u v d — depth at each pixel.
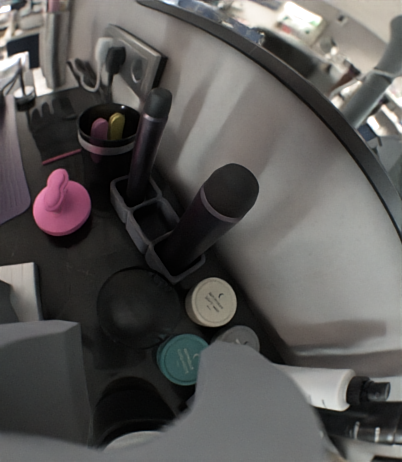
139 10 0.188
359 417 0.112
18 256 0.201
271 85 0.144
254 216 0.237
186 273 0.237
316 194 0.164
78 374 0.072
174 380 0.192
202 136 0.242
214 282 0.257
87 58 0.405
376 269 0.138
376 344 0.153
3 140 0.238
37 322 0.063
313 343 0.235
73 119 0.309
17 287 0.176
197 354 0.213
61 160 0.273
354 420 0.114
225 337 0.233
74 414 0.056
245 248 0.273
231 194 0.119
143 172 0.212
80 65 0.395
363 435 0.094
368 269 0.145
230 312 0.249
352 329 0.177
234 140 0.209
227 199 0.122
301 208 0.183
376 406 0.107
